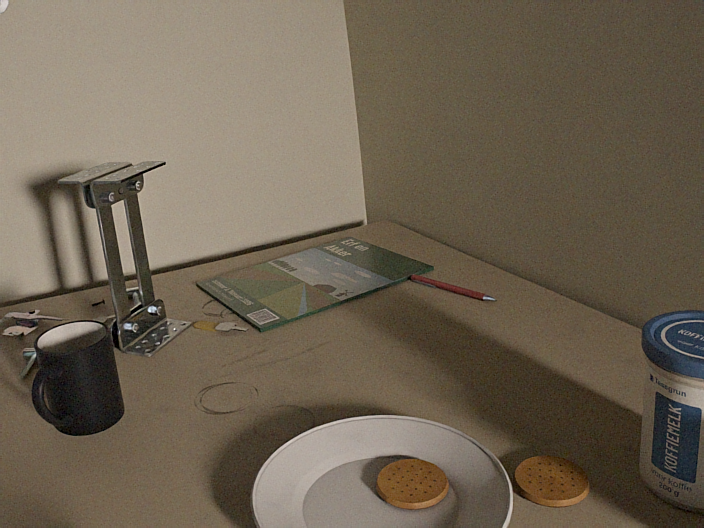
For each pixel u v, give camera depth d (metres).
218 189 1.223
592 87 0.700
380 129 1.196
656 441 0.430
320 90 1.251
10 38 1.095
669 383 0.414
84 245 1.172
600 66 0.683
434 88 1.007
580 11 0.696
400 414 0.607
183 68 1.178
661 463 0.427
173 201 1.204
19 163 1.125
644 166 0.648
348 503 0.492
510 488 0.449
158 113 1.176
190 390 0.716
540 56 0.772
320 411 0.636
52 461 0.612
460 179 0.982
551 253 0.810
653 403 0.431
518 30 0.801
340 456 0.547
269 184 1.248
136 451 0.614
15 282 1.148
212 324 0.874
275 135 1.238
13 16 1.091
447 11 0.937
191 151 1.201
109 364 0.660
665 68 0.603
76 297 1.048
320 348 0.767
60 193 1.149
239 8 1.190
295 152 1.253
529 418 0.560
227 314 0.905
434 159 1.042
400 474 0.505
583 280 0.760
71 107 1.136
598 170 0.712
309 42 1.233
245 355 0.779
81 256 1.173
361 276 0.947
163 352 0.818
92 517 0.525
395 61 1.103
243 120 1.219
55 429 0.669
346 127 1.274
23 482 0.583
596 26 0.678
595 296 0.744
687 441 0.407
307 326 0.830
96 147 1.156
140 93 1.164
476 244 0.968
